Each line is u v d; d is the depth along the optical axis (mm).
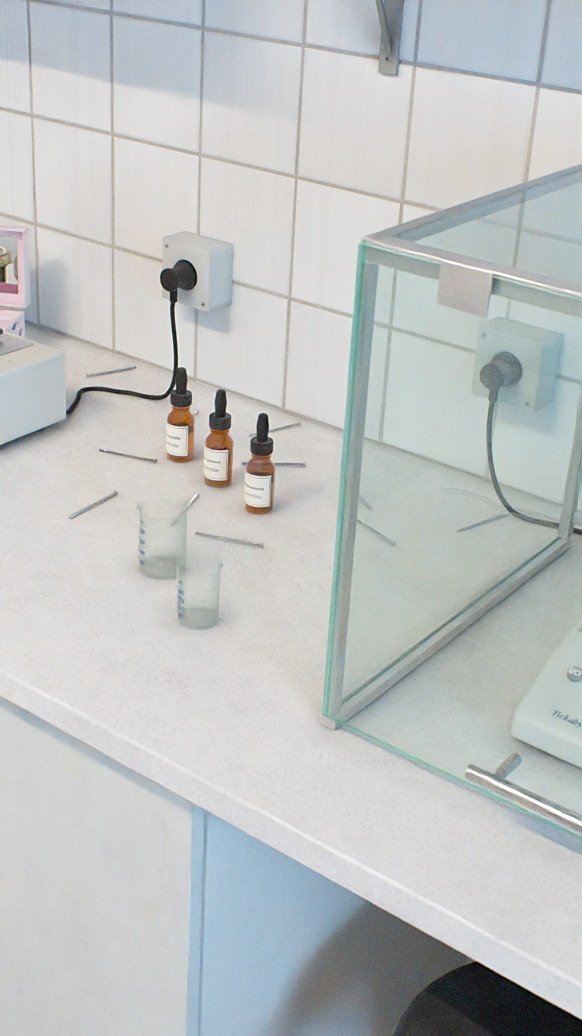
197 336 1805
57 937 1371
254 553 1413
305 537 1450
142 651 1238
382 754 1121
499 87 1423
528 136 1423
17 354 1609
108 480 1547
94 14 1724
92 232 1857
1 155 1914
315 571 1386
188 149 1705
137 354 1884
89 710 1153
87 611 1294
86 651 1233
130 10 1686
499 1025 1309
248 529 1460
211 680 1203
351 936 1533
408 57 1475
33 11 1785
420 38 1460
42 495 1505
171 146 1722
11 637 1247
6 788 1334
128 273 1841
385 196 1555
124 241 1826
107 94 1756
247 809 1058
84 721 1149
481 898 976
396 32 1467
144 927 1270
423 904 974
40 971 1414
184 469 1584
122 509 1485
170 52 1671
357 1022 1632
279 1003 1433
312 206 1619
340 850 1014
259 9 1571
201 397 1780
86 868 1296
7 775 1325
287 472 1591
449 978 1361
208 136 1679
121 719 1144
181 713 1156
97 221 1844
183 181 1728
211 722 1147
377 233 971
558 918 963
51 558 1381
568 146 1399
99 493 1517
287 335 1711
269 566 1390
